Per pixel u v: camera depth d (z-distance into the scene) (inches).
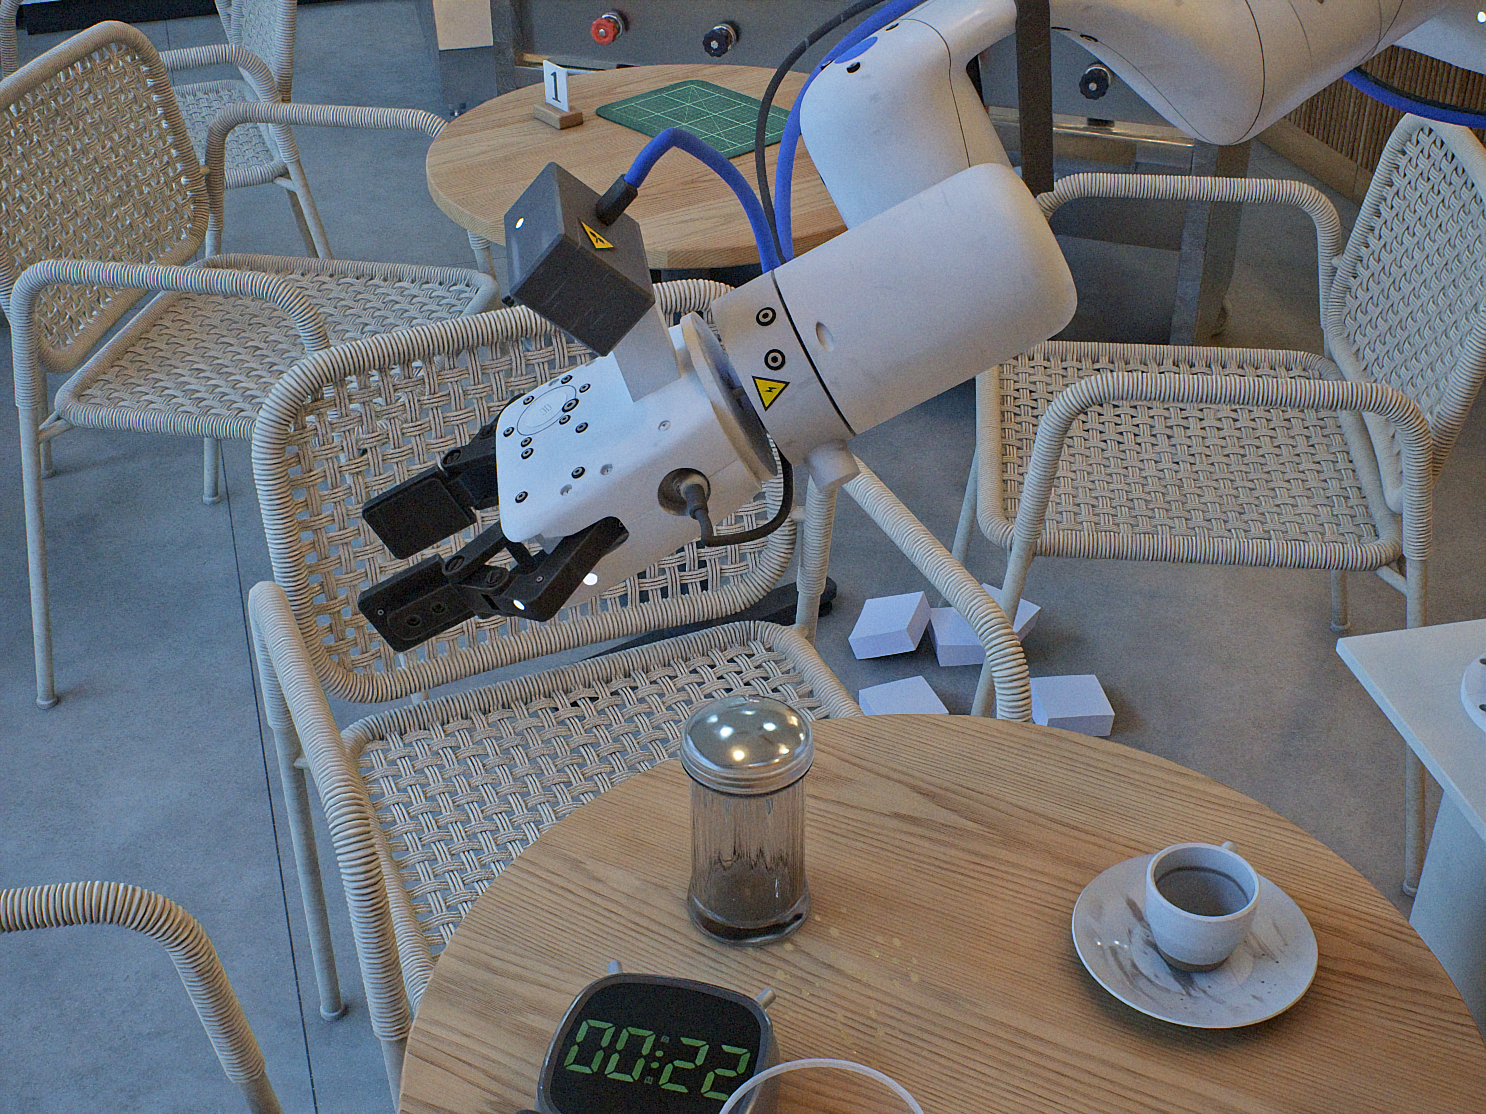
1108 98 107.27
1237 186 88.69
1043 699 94.91
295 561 63.54
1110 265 129.44
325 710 54.74
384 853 61.79
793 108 31.73
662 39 115.40
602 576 28.71
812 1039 39.79
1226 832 45.21
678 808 46.21
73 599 106.08
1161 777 47.00
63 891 48.05
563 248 26.10
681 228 76.83
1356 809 89.65
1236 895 41.18
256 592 60.19
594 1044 36.99
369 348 62.63
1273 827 45.33
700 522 27.32
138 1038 78.03
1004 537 78.32
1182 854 41.35
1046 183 30.62
